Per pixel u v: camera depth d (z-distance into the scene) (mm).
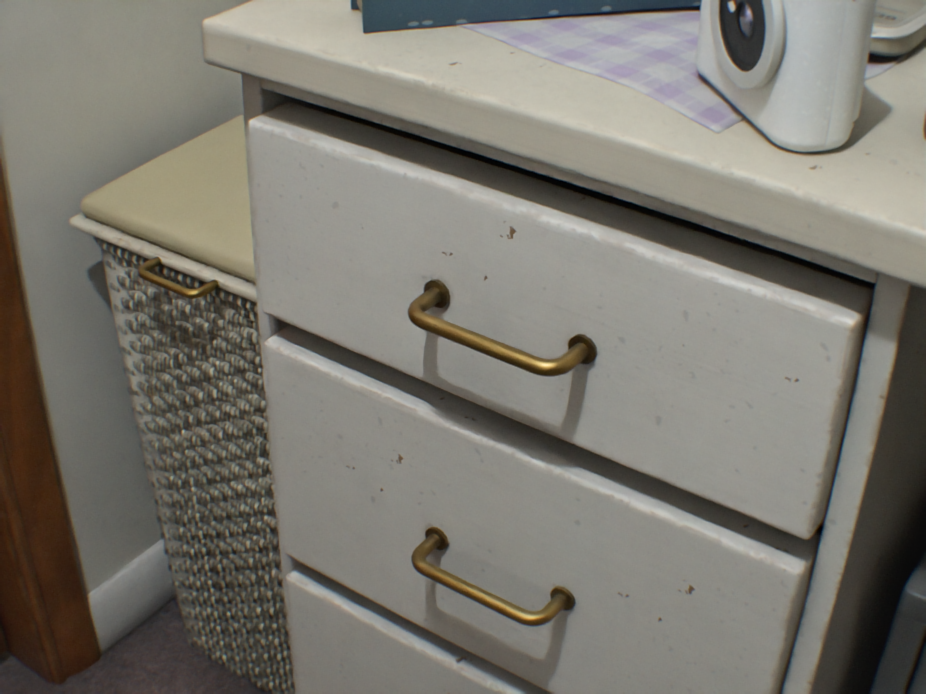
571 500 796
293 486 959
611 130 662
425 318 753
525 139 691
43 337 1270
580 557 814
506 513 835
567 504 800
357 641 1003
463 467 840
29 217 1205
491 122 699
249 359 1150
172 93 1315
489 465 825
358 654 1010
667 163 646
